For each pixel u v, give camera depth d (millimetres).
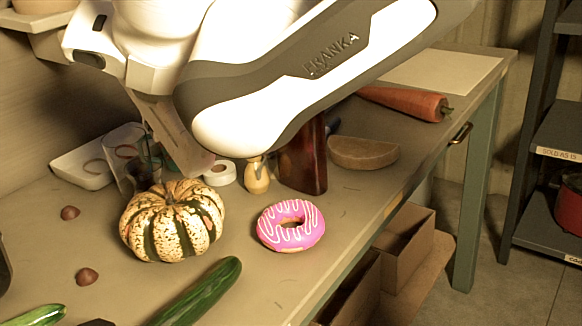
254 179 831
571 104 1785
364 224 758
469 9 290
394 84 1207
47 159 964
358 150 892
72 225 815
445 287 1783
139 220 670
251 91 348
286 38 325
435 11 290
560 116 1715
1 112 874
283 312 622
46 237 793
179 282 682
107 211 841
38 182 939
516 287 1760
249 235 756
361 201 809
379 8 289
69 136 989
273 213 742
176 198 719
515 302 1704
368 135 997
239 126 367
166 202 710
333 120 1027
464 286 1735
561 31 1381
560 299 1703
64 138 982
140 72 466
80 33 473
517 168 1641
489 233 2012
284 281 668
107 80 1028
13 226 825
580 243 1725
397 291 1492
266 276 679
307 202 758
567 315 1645
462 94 1126
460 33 1988
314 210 739
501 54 1320
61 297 677
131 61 454
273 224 718
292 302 635
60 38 820
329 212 790
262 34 380
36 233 804
